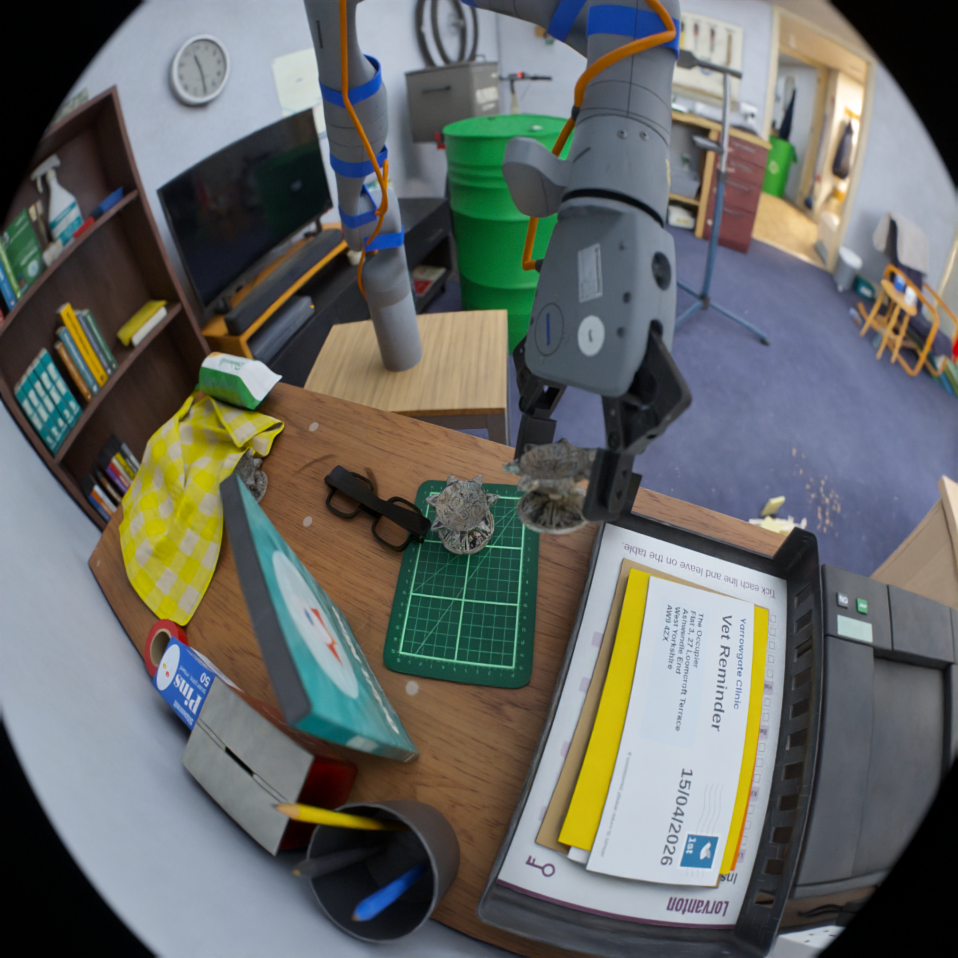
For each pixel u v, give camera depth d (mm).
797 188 3559
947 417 1417
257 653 323
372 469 441
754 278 2269
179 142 785
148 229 689
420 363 824
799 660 249
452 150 1293
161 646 317
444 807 249
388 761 271
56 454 563
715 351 1783
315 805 204
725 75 1026
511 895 202
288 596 184
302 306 1196
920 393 1562
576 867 210
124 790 107
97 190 565
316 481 438
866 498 1205
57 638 155
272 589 162
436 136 1669
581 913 188
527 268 308
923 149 1044
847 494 1234
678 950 136
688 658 278
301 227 1269
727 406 1561
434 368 810
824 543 1134
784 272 2372
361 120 387
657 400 202
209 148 909
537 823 233
